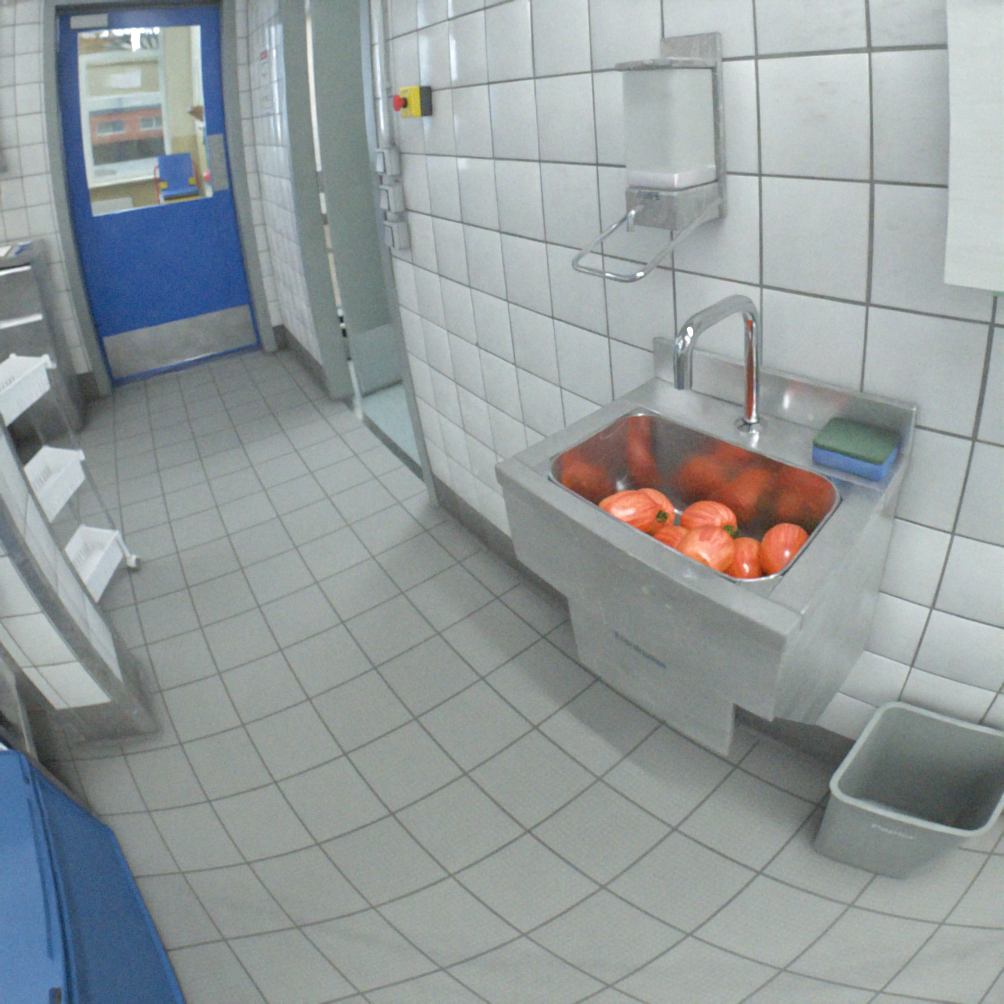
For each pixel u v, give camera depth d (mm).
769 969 233
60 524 1136
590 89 926
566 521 572
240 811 457
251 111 2779
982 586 568
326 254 2359
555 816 665
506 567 1433
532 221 1078
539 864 537
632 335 938
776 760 788
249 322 2906
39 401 1574
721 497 709
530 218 1081
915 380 624
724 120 763
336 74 2318
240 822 423
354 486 1772
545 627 1213
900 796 596
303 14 2212
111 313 2273
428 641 1131
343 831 517
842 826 481
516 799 701
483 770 768
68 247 2006
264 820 462
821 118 670
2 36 1653
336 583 1291
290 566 1323
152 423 1967
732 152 762
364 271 2466
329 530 1519
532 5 999
